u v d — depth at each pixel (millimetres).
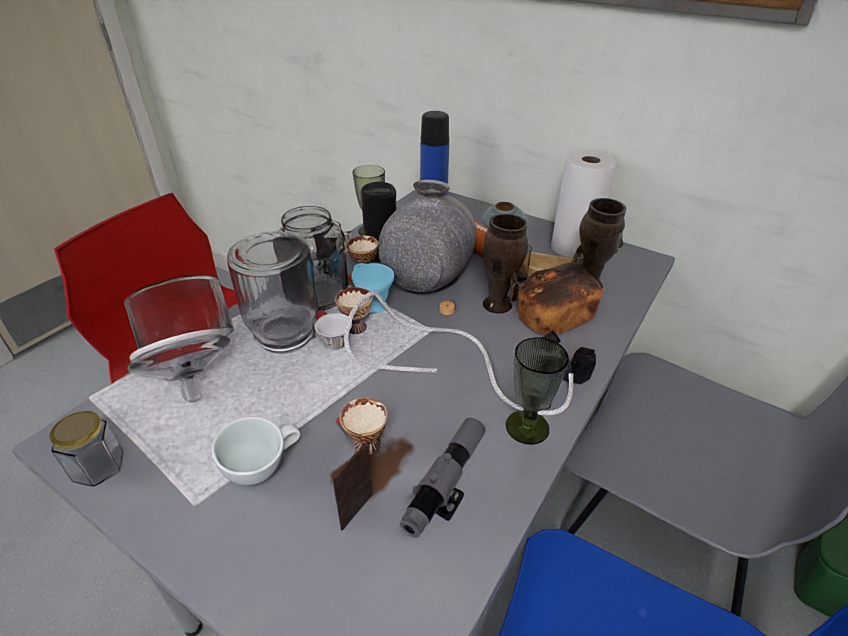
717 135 1152
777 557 1489
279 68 1734
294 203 2049
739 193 1187
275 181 2043
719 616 915
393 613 668
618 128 1256
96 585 1408
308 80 1694
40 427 1815
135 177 2238
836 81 999
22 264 1992
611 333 1097
